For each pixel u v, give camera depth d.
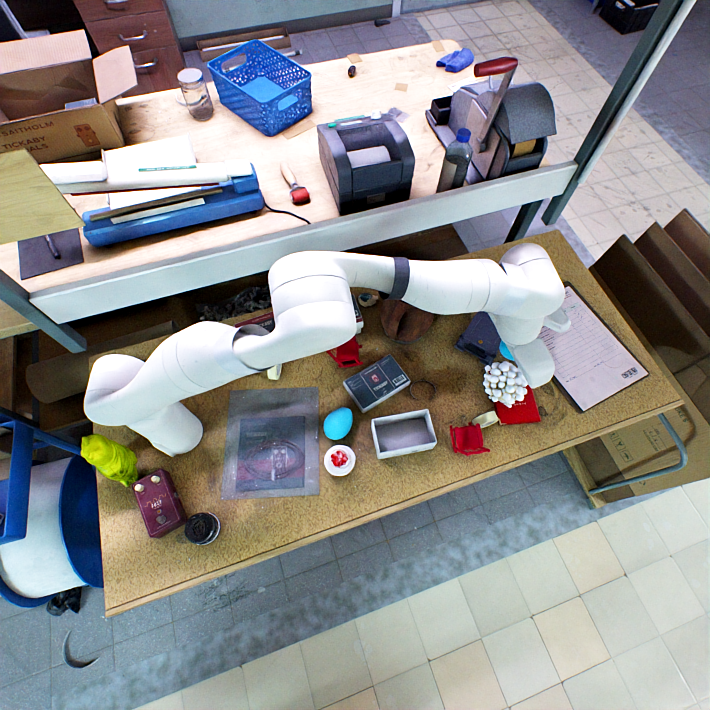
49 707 1.358
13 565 1.088
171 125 1.309
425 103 1.381
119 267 1.063
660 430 1.350
